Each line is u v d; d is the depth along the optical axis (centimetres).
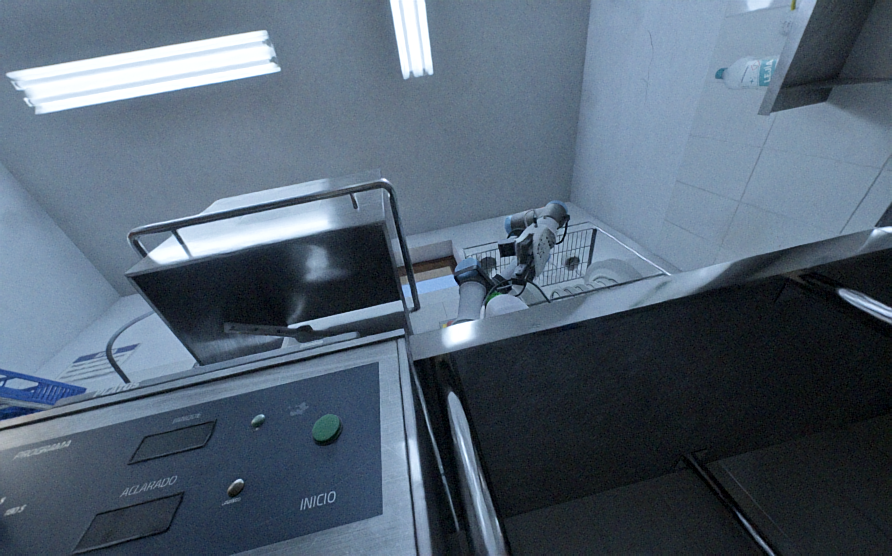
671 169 146.7
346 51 167.5
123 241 199.9
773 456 83.7
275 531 24.6
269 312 138.5
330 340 52.0
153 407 37.1
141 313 196.4
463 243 209.3
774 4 97.9
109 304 209.7
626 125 167.9
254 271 130.8
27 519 28.3
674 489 80.9
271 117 177.7
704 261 139.7
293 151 188.9
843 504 73.7
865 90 83.5
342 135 188.7
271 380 37.9
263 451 30.3
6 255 161.7
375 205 87.1
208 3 149.0
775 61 90.9
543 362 48.7
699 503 77.8
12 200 169.2
